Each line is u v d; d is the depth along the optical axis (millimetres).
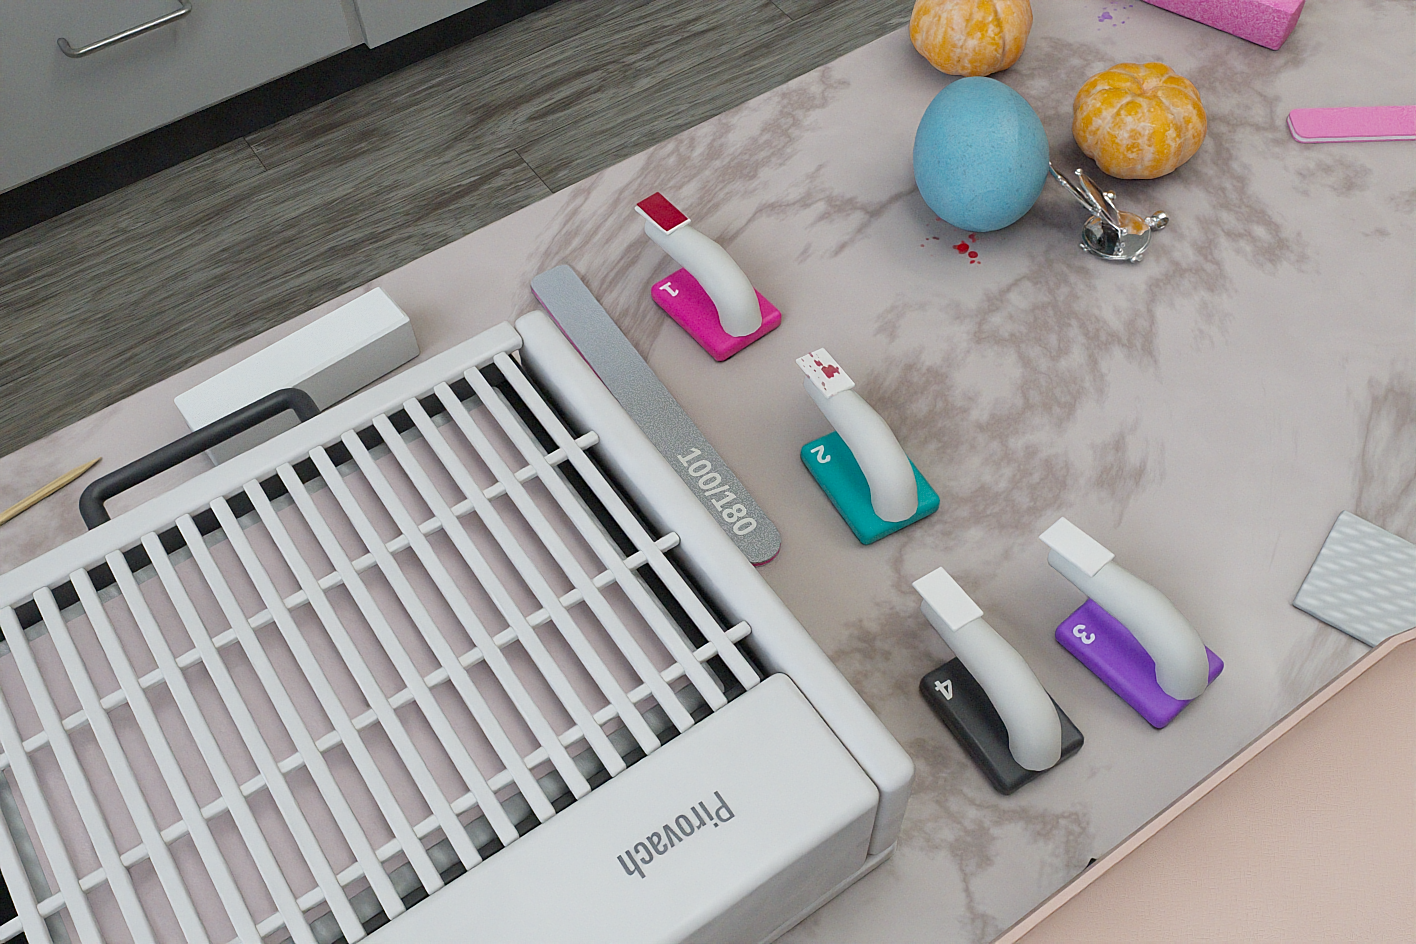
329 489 462
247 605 437
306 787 401
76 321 1603
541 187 1716
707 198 622
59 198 1691
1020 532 515
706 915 361
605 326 574
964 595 462
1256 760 327
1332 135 631
